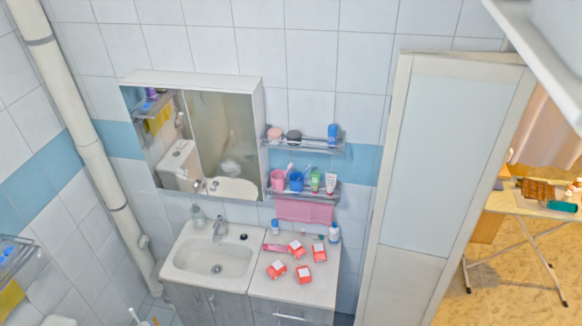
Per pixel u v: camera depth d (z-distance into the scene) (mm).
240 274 1978
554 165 2110
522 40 554
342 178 1730
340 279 2260
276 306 1807
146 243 2273
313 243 1970
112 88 1669
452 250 1586
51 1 1448
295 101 1515
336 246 1949
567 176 3504
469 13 1170
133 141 1860
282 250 1926
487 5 731
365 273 1881
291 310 1802
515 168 2409
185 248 2040
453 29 1211
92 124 1763
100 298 2142
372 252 1759
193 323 2144
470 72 1098
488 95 1132
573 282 2614
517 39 572
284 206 1841
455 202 1430
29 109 1550
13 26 1435
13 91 1466
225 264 2036
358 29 1276
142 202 2174
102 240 2115
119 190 2012
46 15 1494
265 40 1373
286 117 1575
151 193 2101
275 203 1839
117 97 1697
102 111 1773
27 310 1630
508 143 1199
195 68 1512
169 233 2324
